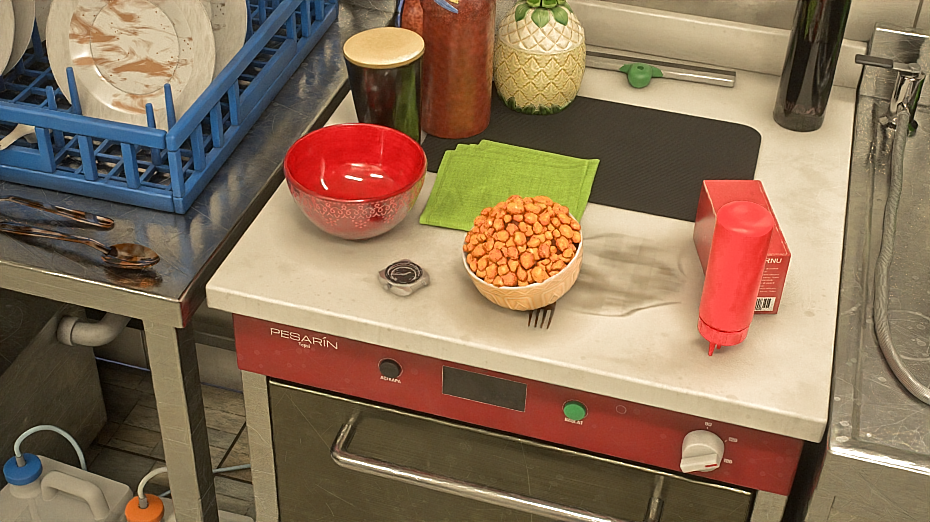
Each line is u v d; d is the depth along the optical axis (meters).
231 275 1.266
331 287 1.257
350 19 1.719
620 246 1.327
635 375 1.169
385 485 1.401
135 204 1.353
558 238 1.191
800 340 1.216
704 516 1.287
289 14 1.540
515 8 1.485
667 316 1.238
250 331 1.313
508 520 1.377
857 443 1.117
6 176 1.378
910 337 1.241
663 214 1.372
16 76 1.553
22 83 1.553
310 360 1.313
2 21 1.443
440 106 1.452
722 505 1.270
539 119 1.521
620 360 1.185
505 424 1.287
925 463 1.100
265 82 1.506
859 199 1.424
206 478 1.462
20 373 1.919
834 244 1.343
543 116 1.527
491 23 1.412
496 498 1.286
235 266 1.278
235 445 2.250
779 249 1.206
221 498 2.151
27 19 1.482
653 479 1.276
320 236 1.324
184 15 1.392
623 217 1.370
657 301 1.256
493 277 1.186
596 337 1.210
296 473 1.433
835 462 1.114
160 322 1.257
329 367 1.311
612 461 1.280
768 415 1.143
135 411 2.309
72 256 1.282
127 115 1.442
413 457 1.360
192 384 1.368
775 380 1.170
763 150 1.488
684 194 1.404
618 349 1.197
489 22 1.406
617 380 1.170
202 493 1.460
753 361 1.190
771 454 1.208
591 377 1.177
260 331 1.309
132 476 2.184
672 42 1.646
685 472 1.211
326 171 1.359
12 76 1.544
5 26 1.444
